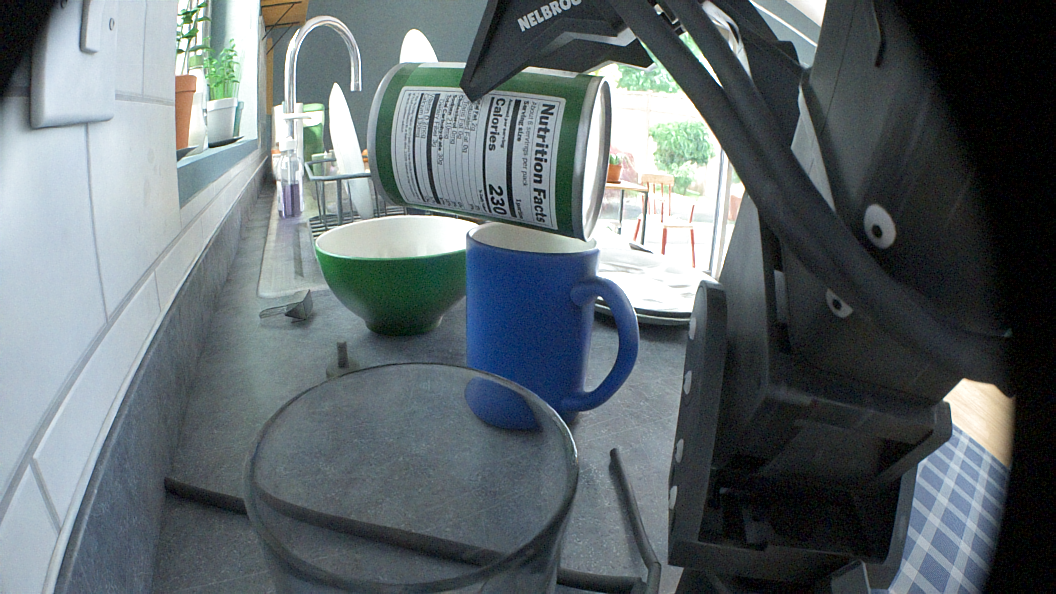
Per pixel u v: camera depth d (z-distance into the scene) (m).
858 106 0.051
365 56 2.276
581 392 0.283
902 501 0.097
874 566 0.099
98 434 0.158
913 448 0.082
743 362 0.108
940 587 0.152
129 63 0.184
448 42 2.400
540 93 0.195
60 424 0.125
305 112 1.594
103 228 0.174
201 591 0.180
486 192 0.219
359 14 2.159
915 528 0.192
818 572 0.106
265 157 1.645
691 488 0.117
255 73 1.237
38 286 0.111
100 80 0.136
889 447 0.095
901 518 0.097
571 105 0.190
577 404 0.278
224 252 0.539
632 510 0.227
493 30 0.180
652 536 0.221
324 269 0.367
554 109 0.192
